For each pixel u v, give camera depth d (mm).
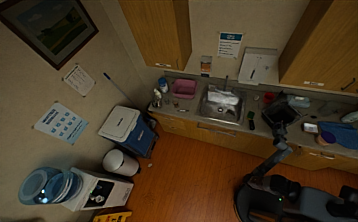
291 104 1567
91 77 1557
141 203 2086
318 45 890
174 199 2053
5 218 1115
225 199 1966
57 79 1253
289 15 1067
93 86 1603
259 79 1525
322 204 784
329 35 830
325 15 763
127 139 1681
